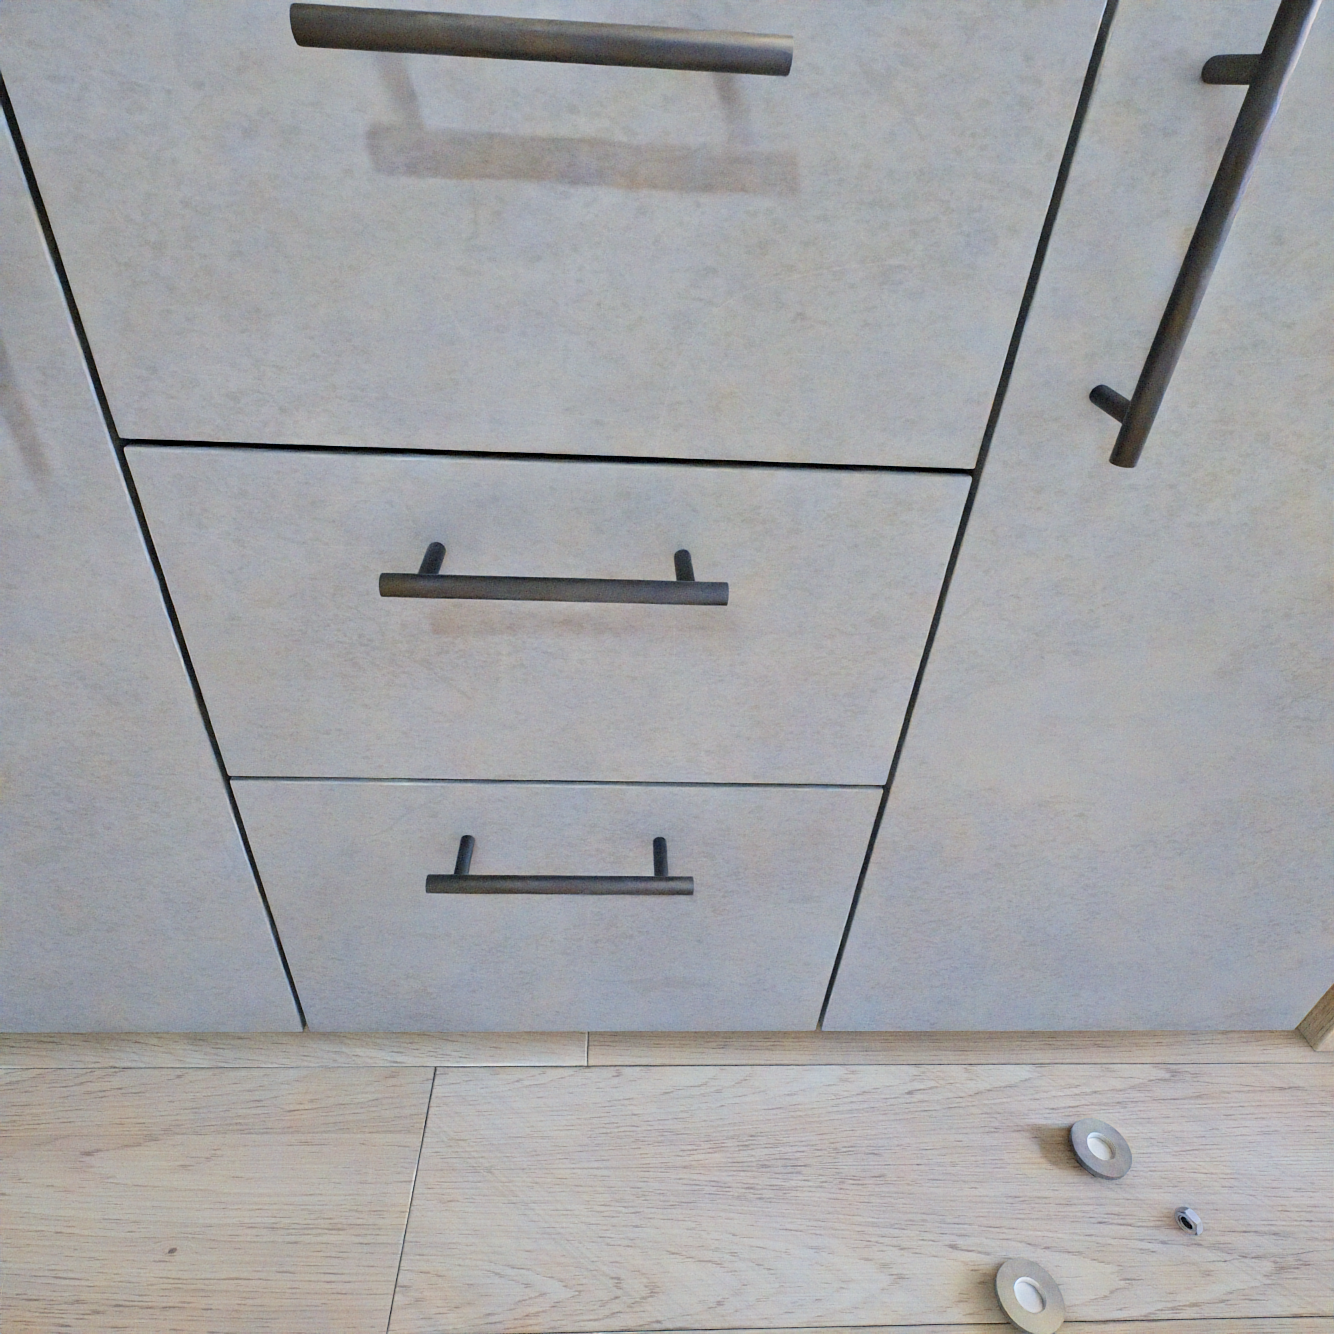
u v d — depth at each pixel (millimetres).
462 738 515
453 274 365
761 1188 667
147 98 326
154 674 481
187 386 389
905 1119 717
